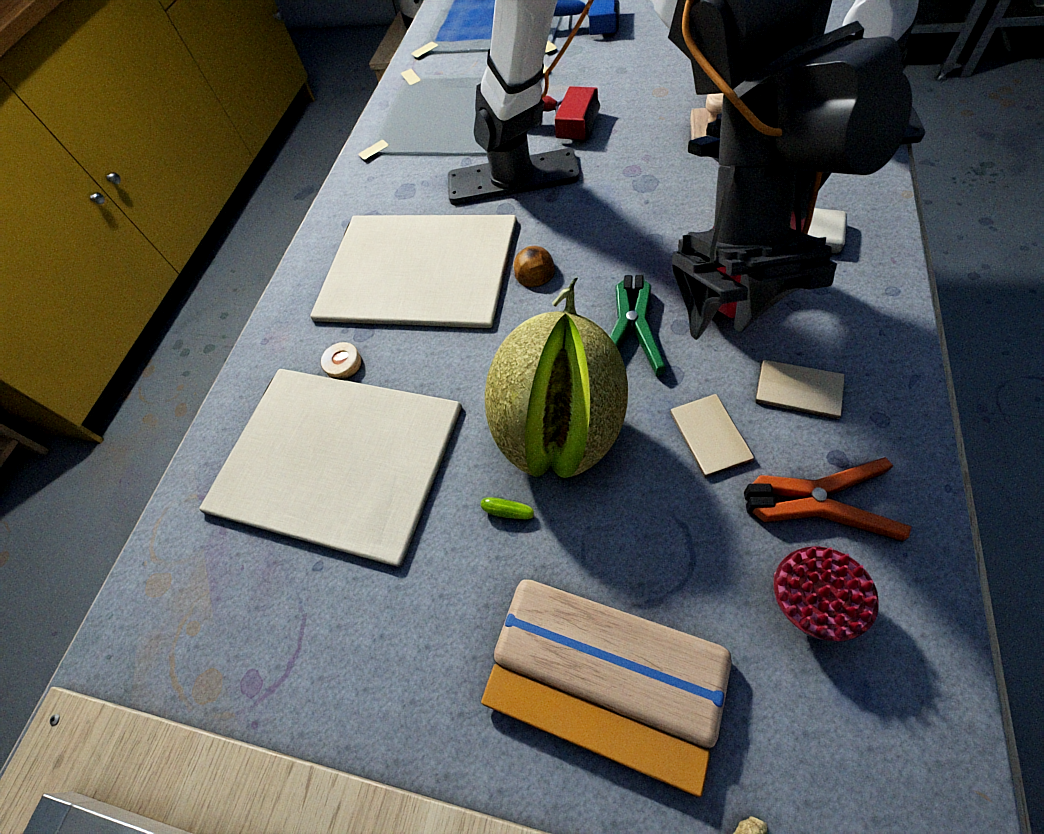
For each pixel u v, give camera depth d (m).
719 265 0.466
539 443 0.556
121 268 1.849
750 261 0.418
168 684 0.559
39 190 1.583
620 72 0.960
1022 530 1.322
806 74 0.346
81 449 1.874
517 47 0.606
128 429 1.886
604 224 0.786
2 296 1.525
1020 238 1.729
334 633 0.560
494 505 0.582
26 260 1.572
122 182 1.818
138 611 0.603
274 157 2.553
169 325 2.107
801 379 0.612
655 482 0.588
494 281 0.747
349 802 0.475
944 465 0.552
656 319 0.691
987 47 2.192
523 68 0.640
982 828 0.417
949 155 1.942
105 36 1.711
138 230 1.892
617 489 0.590
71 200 1.671
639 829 0.447
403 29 2.653
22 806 0.512
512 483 0.611
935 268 1.721
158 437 1.850
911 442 0.568
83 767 0.521
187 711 0.544
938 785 0.433
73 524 1.730
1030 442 1.420
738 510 0.560
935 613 0.490
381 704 0.521
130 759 0.519
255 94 2.333
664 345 0.671
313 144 2.557
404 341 0.735
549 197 0.830
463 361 0.704
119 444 1.860
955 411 0.589
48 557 1.685
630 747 0.459
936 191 1.871
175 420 1.875
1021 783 0.435
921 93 2.118
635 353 0.671
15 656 1.545
